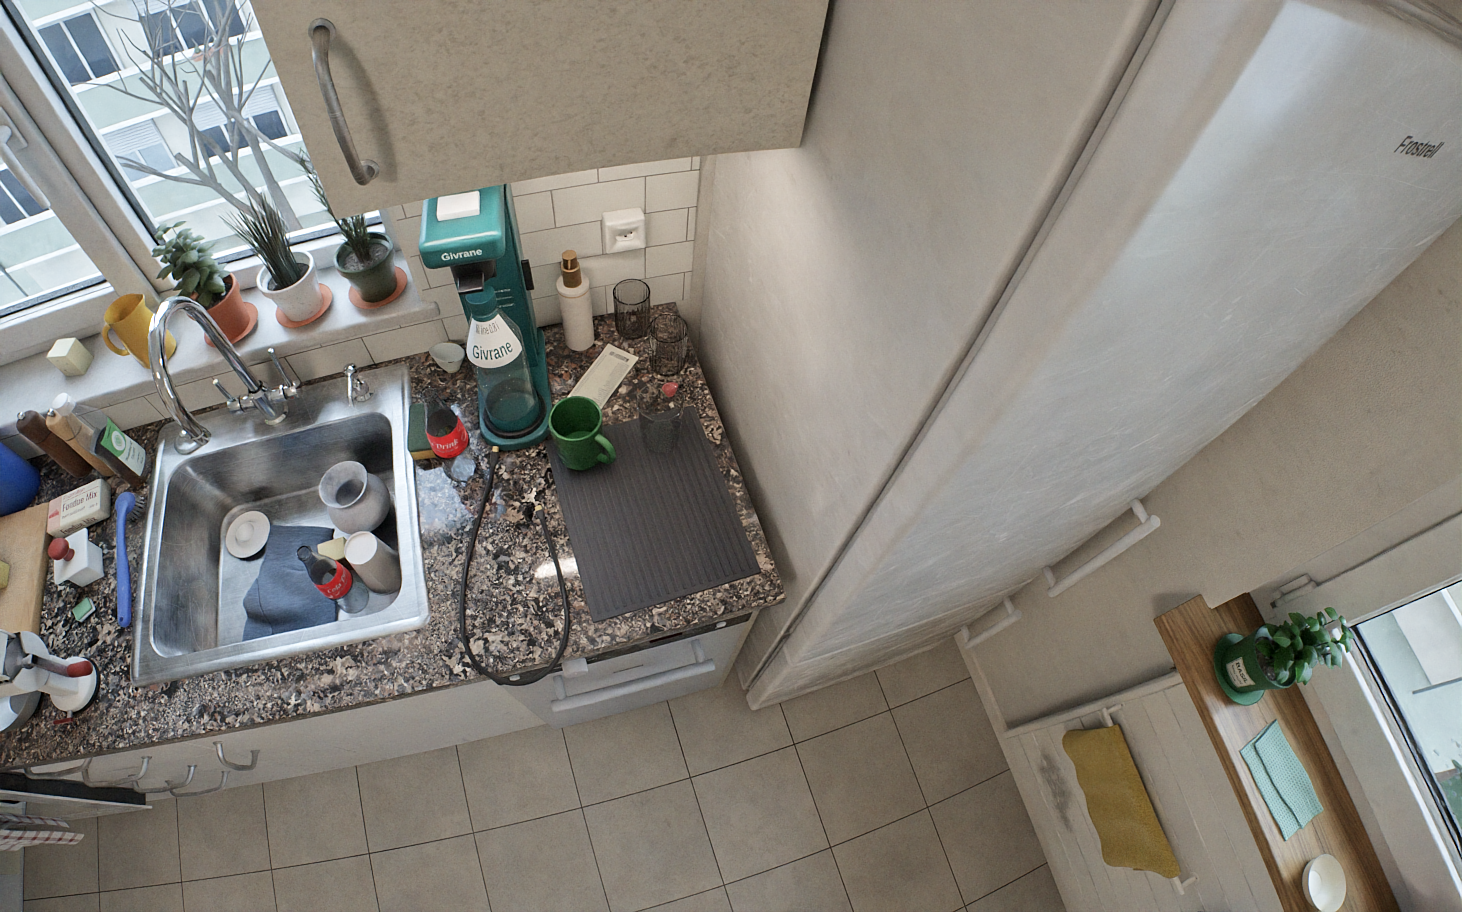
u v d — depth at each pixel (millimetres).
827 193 621
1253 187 292
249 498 1090
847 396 695
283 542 1064
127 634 787
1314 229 355
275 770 1233
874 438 656
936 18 387
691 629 1020
